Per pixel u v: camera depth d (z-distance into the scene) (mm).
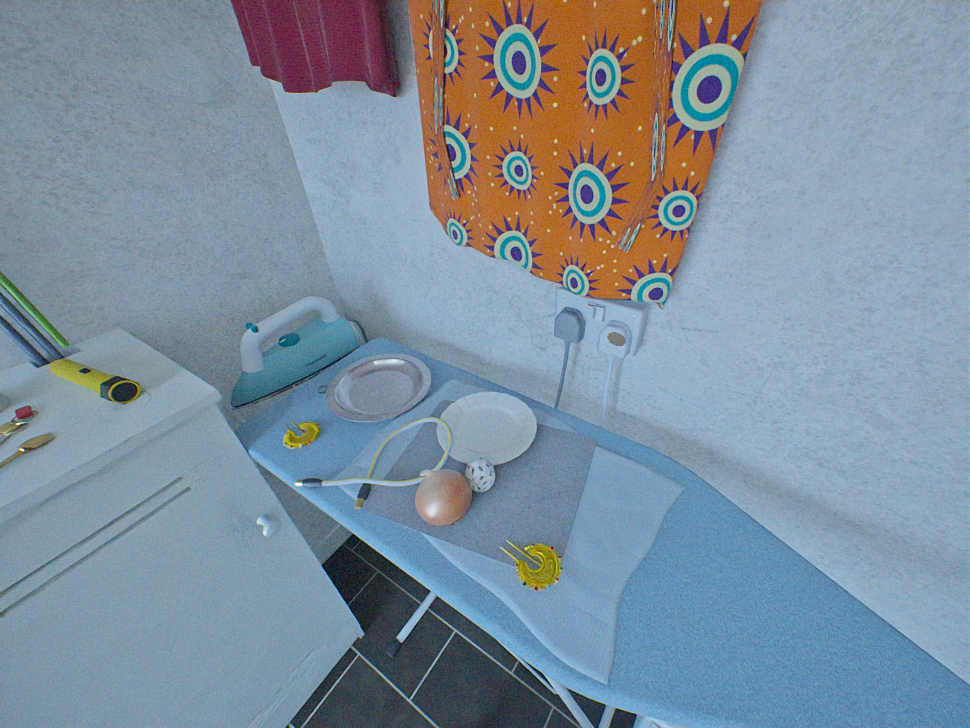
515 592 512
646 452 680
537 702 1123
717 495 614
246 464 708
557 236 587
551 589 514
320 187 925
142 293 769
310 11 567
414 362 854
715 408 679
